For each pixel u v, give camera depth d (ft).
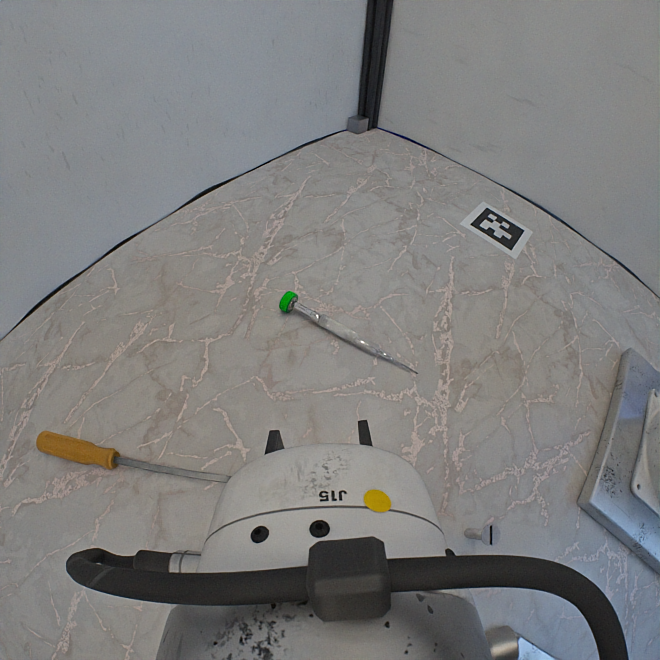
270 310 0.964
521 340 0.931
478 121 1.302
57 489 0.633
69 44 0.520
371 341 0.883
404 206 1.277
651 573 0.501
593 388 0.838
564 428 0.770
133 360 0.855
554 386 0.844
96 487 0.653
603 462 0.656
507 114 1.177
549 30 0.773
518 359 0.893
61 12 0.437
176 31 0.735
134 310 0.952
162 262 1.070
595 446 0.735
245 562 0.195
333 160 1.475
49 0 0.390
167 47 0.759
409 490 0.268
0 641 0.363
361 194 1.311
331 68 1.313
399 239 1.157
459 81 1.222
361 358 0.884
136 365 0.847
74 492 0.636
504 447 0.748
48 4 0.397
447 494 0.688
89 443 0.670
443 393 0.832
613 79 0.739
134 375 0.830
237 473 0.315
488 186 1.432
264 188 1.322
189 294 0.991
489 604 0.535
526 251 1.170
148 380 0.824
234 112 1.129
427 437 0.766
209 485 0.686
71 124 0.700
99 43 0.580
